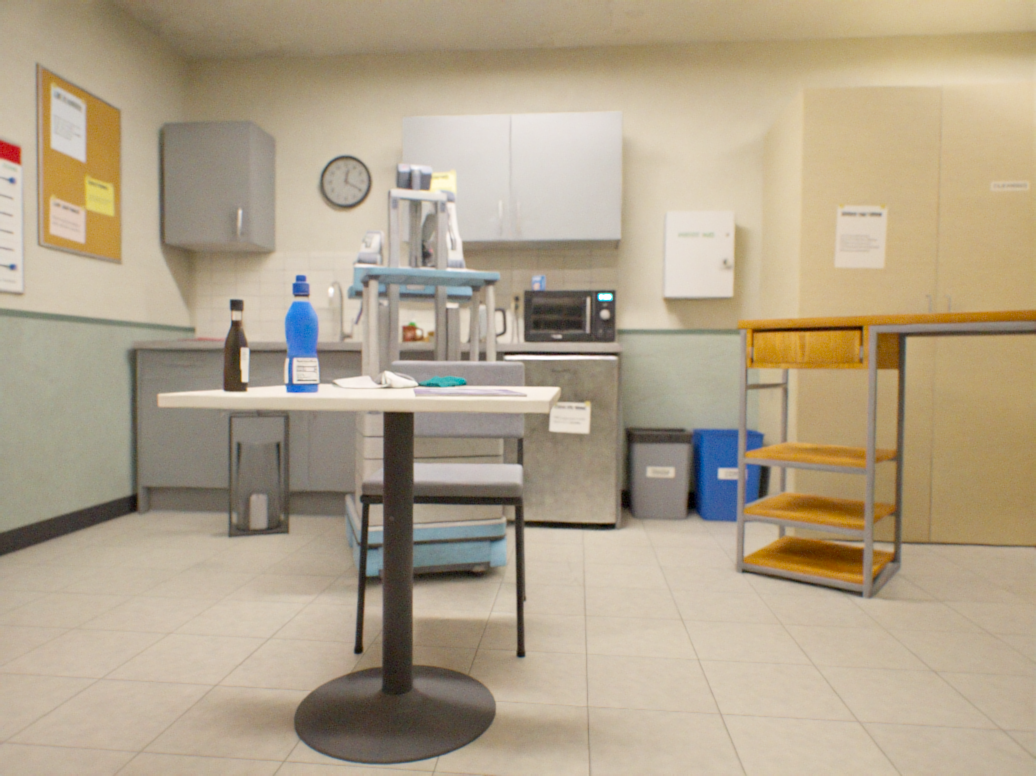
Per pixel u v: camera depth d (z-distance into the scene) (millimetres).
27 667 1850
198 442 3675
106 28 3501
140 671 1832
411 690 1632
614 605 2373
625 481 4040
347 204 4113
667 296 3841
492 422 2327
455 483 1951
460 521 2620
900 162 3201
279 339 4210
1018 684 1805
